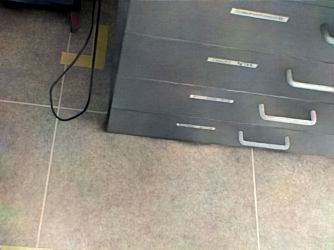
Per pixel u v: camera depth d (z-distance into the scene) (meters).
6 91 1.292
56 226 1.147
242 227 1.247
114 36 1.458
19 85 1.309
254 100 1.089
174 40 0.891
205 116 1.168
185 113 1.157
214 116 1.167
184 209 1.237
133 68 0.981
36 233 1.129
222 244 1.213
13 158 1.206
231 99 1.088
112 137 1.293
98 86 1.361
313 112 1.124
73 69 1.370
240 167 1.332
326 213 1.320
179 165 1.295
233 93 1.063
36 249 1.112
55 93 1.320
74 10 1.361
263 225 1.262
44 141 1.245
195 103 1.110
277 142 1.296
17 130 1.244
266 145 1.232
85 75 1.369
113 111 1.157
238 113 1.149
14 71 1.326
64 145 1.252
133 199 1.221
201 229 1.221
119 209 1.200
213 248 1.203
